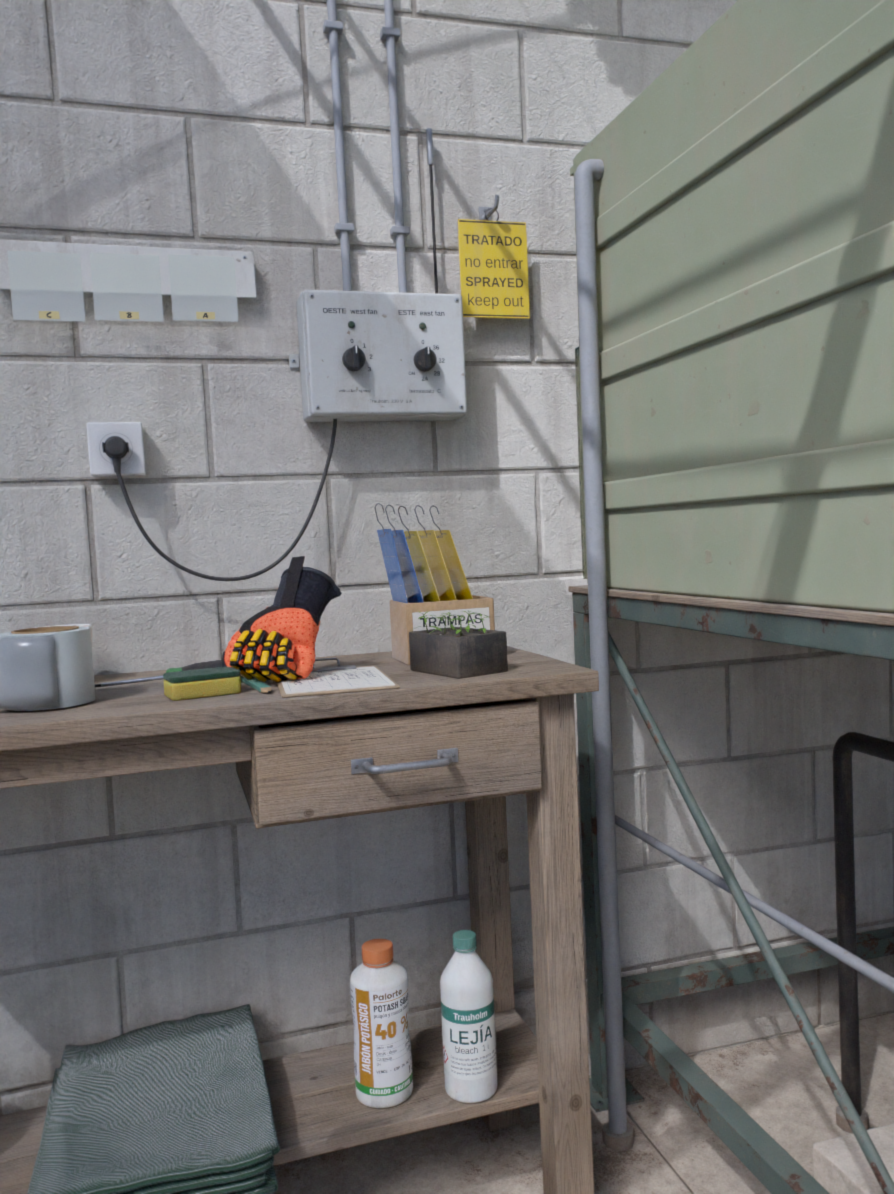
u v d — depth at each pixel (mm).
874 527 1051
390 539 1548
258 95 1641
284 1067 1604
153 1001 1670
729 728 1982
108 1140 1353
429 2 1716
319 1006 1756
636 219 1492
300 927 1739
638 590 1582
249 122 1643
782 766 2019
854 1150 1429
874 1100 1815
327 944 1754
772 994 2040
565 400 1832
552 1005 1432
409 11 1710
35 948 1610
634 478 1550
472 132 1752
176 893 1671
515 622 1826
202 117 1621
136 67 1583
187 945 1683
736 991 2014
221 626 1673
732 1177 1619
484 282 1732
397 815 1779
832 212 1085
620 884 1922
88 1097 1457
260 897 1713
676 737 1942
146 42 1585
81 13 1556
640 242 1498
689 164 1340
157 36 1590
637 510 1560
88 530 1602
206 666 1451
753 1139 1382
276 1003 1732
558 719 1411
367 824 1763
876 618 1043
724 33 1260
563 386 1829
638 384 1531
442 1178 1645
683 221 1378
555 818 1418
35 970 1615
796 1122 1757
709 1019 1998
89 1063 1555
